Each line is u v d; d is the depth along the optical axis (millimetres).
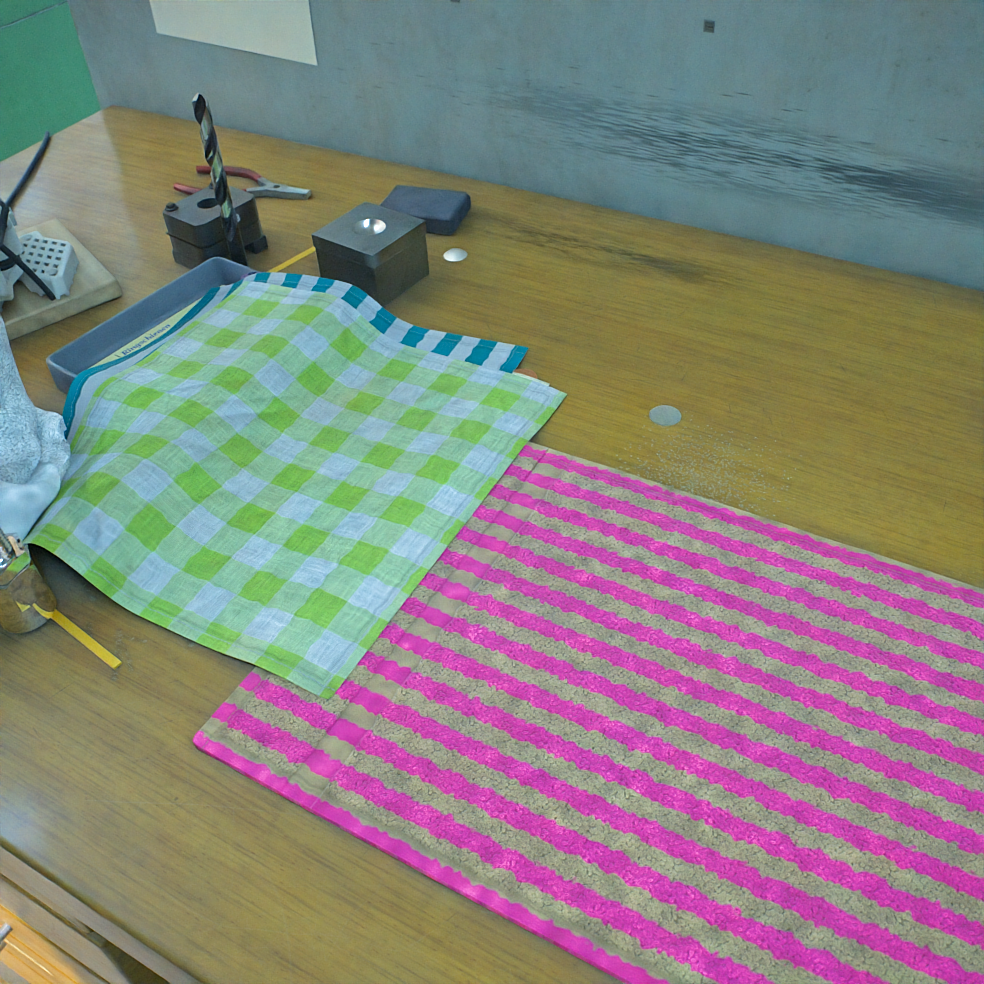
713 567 516
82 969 712
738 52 694
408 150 897
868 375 638
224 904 400
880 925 377
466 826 416
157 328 709
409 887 402
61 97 1524
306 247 795
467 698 464
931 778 421
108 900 403
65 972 803
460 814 420
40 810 434
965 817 407
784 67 684
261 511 563
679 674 468
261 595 516
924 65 638
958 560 518
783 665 469
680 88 732
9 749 459
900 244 722
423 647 487
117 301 748
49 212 865
